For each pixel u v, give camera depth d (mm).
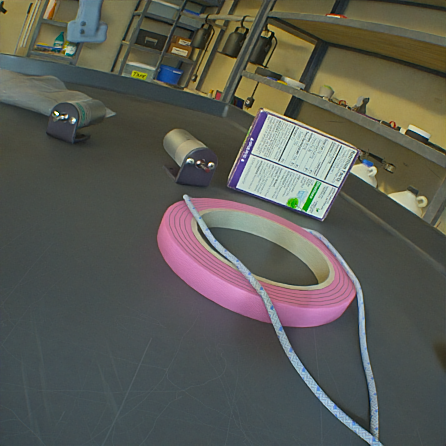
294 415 117
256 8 2971
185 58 3715
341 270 212
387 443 114
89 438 84
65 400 92
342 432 115
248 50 2060
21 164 217
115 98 526
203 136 471
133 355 119
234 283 160
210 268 164
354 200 427
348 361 155
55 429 82
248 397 119
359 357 160
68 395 94
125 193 234
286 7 2616
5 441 72
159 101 620
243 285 161
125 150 312
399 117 1770
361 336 169
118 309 137
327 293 180
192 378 119
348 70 2075
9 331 106
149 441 91
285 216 300
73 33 228
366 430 118
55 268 144
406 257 322
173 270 173
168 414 102
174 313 147
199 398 112
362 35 1593
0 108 309
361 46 1875
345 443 110
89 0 212
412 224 360
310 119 2329
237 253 214
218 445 97
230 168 373
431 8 1546
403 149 1746
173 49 3733
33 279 133
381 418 126
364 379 146
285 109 2543
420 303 240
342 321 185
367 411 128
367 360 155
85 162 257
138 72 3659
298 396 126
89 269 152
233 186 312
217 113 681
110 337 123
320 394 127
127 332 128
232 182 311
